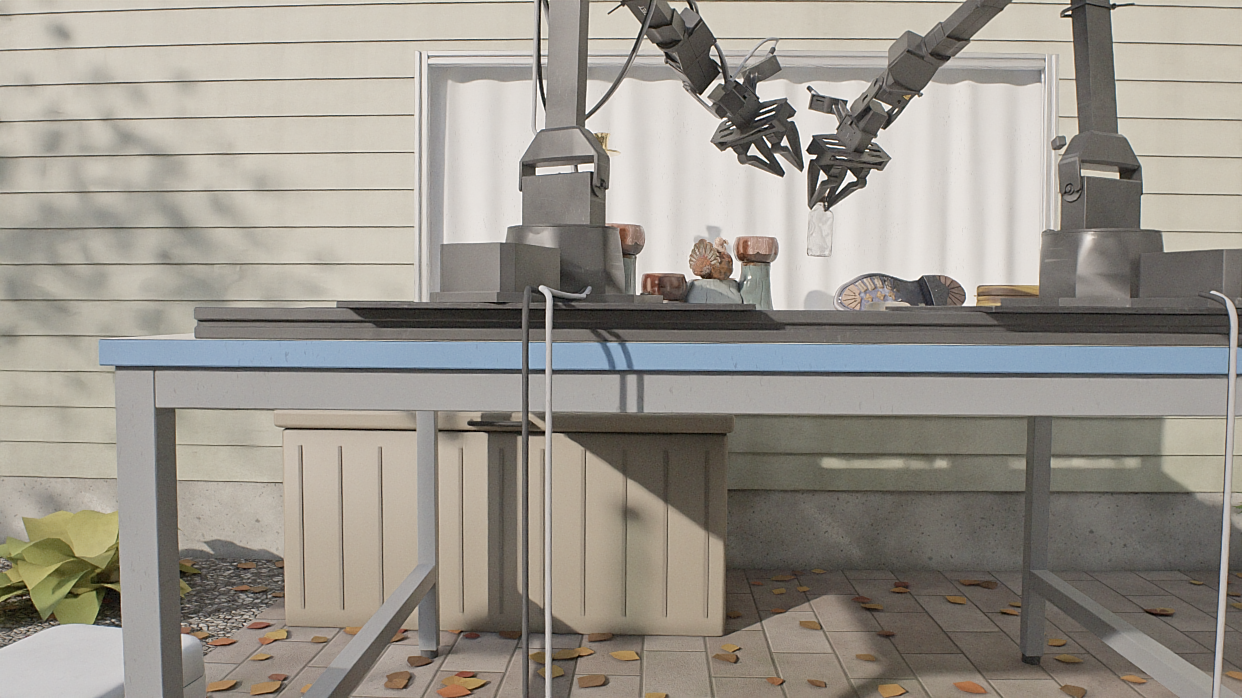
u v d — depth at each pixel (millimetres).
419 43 2826
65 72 2866
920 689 1942
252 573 2759
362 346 860
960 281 2107
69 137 2875
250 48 2845
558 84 1014
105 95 2867
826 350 850
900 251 2119
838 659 2115
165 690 893
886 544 2841
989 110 2090
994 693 1917
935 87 2089
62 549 2335
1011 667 2058
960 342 859
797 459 2837
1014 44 2762
